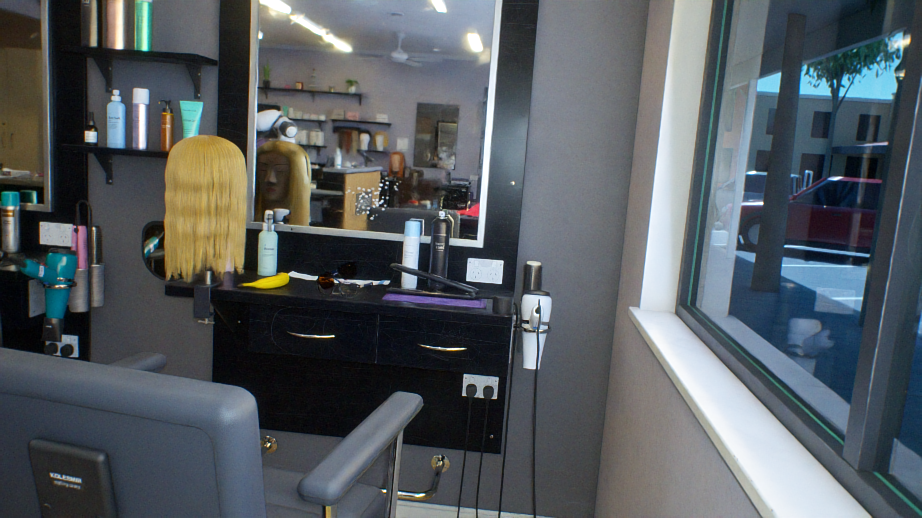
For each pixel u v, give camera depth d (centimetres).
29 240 240.8
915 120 79.2
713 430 104.4
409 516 243.2
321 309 202.6
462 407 235.4
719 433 102.2
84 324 243.4
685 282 181.0
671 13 177.2
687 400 120.6
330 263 232.4
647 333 160.7
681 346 150.4
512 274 227.4
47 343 244.7
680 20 174.9
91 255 233.9
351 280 229.5
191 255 191.5
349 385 237.9
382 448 114.4
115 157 235.7
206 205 197.6
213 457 85.8
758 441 100.1
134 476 90.3
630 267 207.0
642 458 166.5
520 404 235.3
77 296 226.7
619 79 217.5
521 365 233.4
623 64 216.8
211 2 225.5
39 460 91.0
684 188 180.6
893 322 82.5
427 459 241.1
